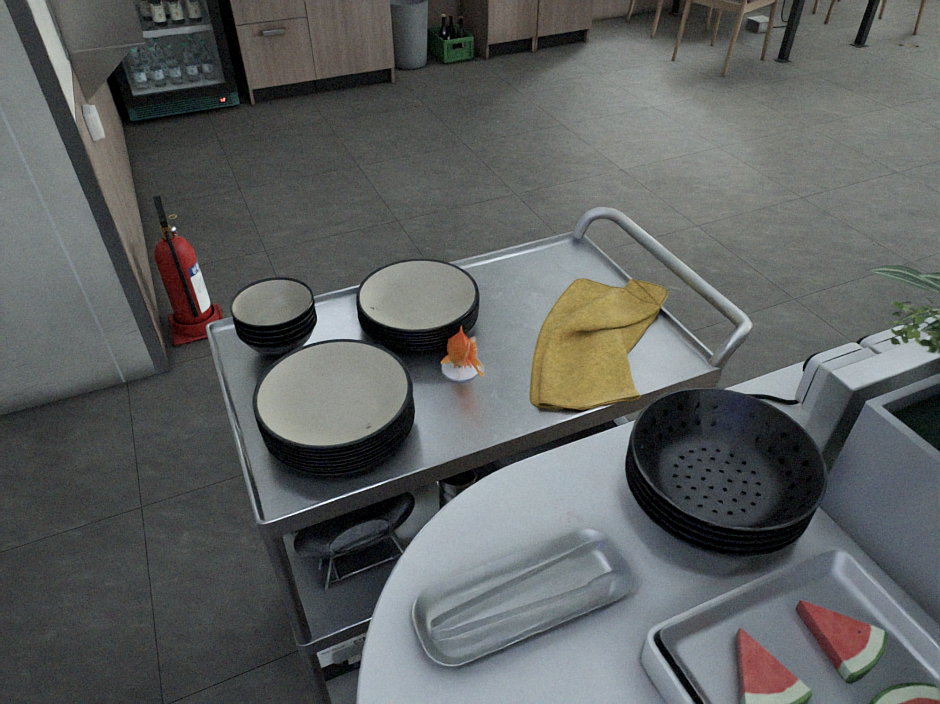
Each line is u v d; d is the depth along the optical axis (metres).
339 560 1.312
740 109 4.147
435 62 4.794
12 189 1.936
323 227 3.196
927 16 5.390
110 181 2.401
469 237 3.123
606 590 0.838
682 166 3.615
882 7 5.309
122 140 3.637
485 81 4.526
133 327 2.324
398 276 1.322
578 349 1.240
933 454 0.753
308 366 1.115
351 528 1.172
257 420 1.009
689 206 3.310
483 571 0.843
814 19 5.390
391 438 1.016
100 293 2.210
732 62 4.731
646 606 0.823
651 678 0.754
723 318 2.675
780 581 0.785
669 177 3.528
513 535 0.897
